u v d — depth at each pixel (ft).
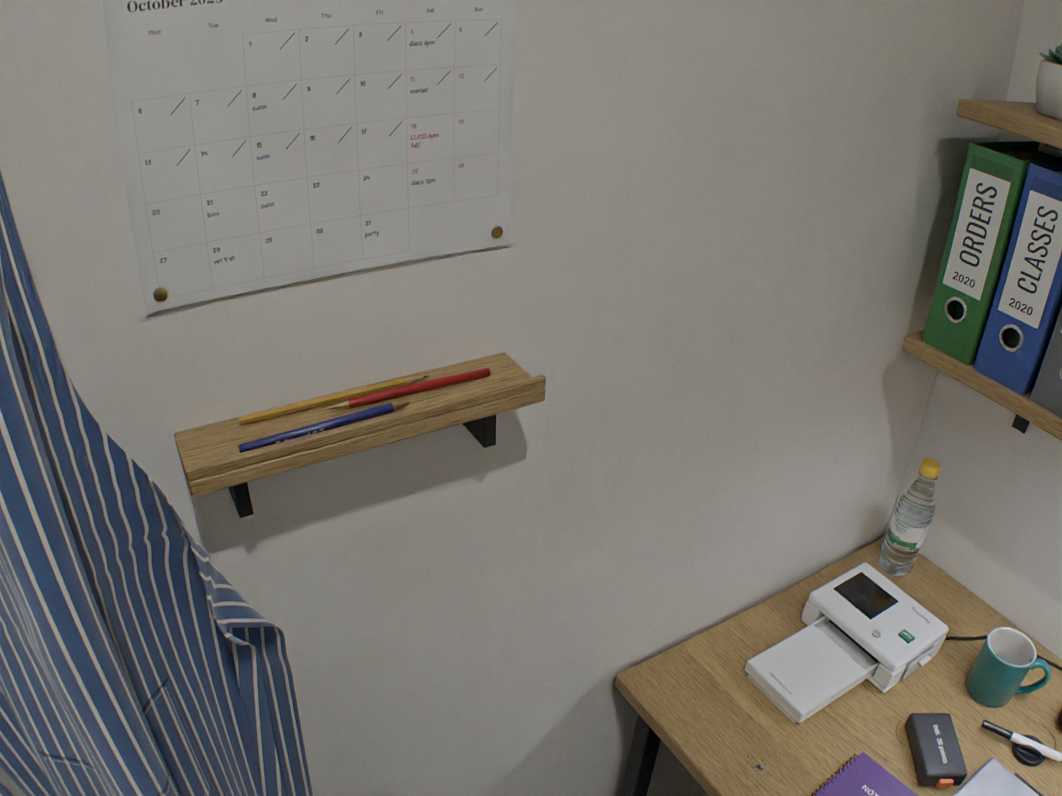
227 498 2.130
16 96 1.399
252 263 1.854
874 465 4.046
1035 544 3.613
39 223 1.546
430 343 2.254
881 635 3.471
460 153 2.008
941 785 2.902
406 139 1.913
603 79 2.135
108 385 1.803
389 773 3.116
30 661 1.652
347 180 1.884
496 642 3.050
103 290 1.695
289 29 1.635
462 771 3.385
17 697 1.723
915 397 3.958
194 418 1.970
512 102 2.013
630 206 2.396
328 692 2.698
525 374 2.283
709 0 2.182
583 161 2.232
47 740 1.784
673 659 3.617
